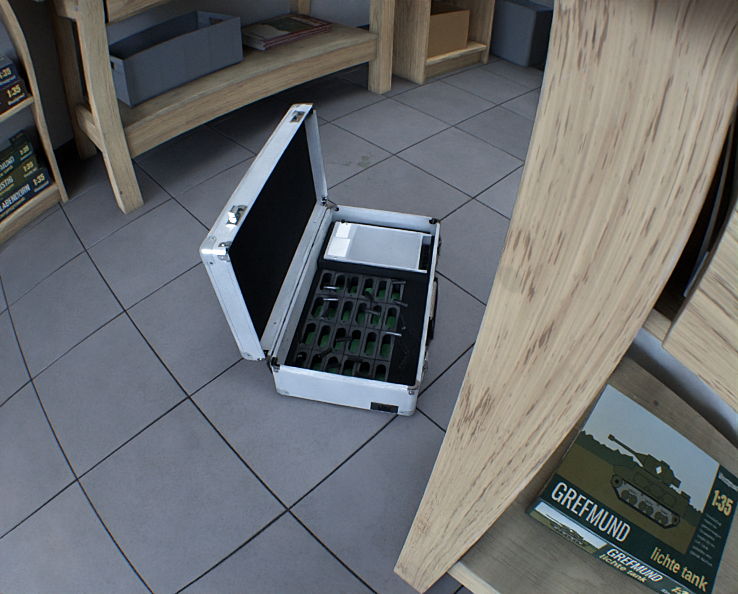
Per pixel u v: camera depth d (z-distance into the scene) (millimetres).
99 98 983
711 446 555
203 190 1335
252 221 775
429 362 971
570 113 134
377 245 1098
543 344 200
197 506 755
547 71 131
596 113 127
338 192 1331
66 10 919
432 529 438
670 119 107
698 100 95
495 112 1712
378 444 852
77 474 762
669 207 124
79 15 782
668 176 119
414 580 637
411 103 1721
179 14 1487
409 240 1112
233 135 1545
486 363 237
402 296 1033
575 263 165
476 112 1699
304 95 1752
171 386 912
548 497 478
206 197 1313
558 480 491
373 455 837
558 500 475
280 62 1367
